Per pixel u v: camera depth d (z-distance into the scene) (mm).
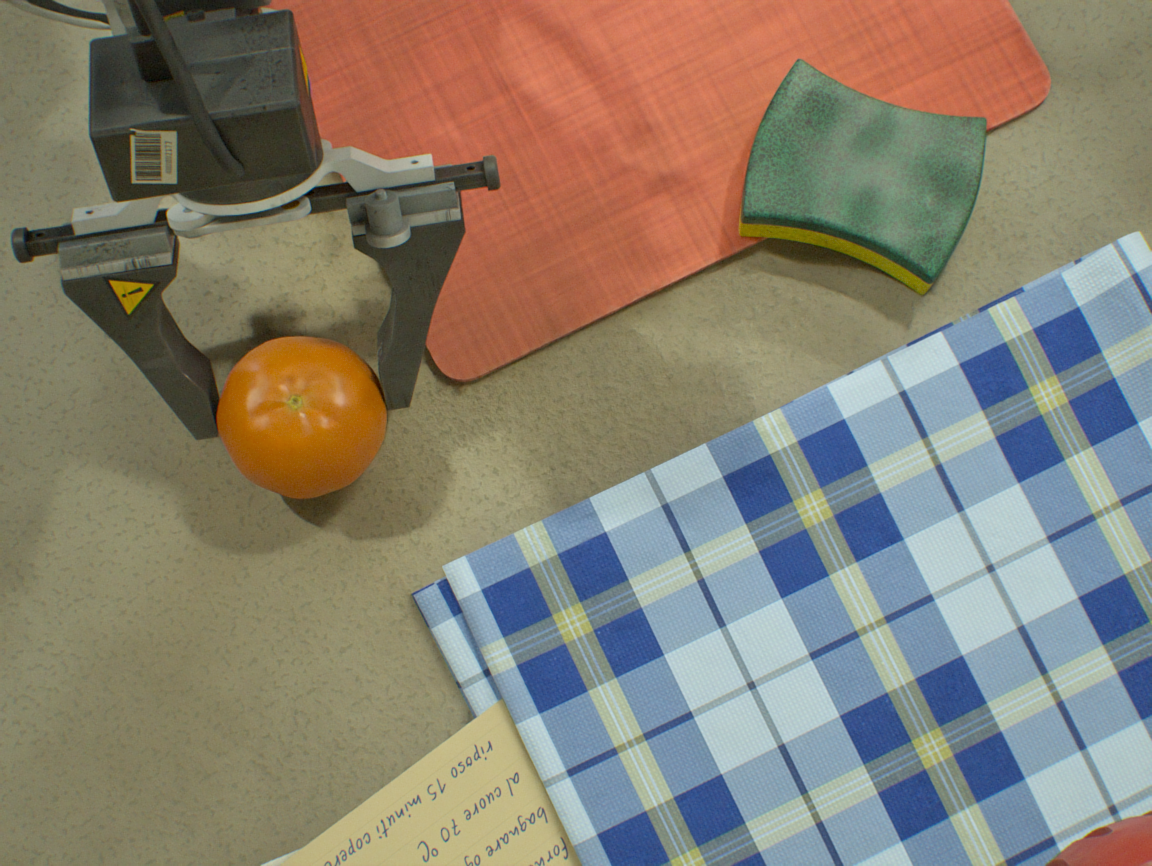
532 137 903
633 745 851
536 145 903
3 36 918
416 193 810
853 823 847
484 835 846
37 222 902
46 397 887
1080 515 870
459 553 874
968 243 897
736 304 893
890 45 910
